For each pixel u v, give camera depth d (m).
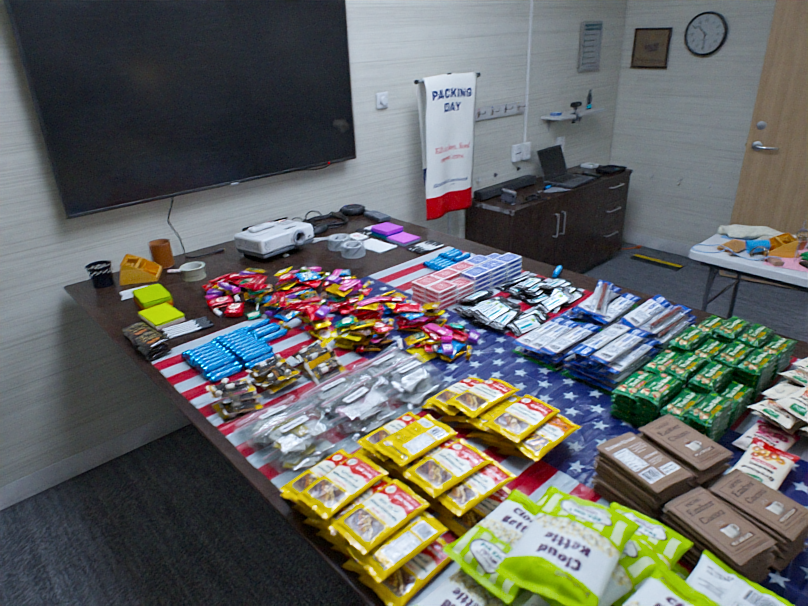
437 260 2.421
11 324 2.315
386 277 2.325
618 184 4.482
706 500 1.064
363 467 1.210
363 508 1.106
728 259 2.841
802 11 3.587
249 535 2.316
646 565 0.894
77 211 2.287
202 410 1.545
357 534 1.050
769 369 1.489
